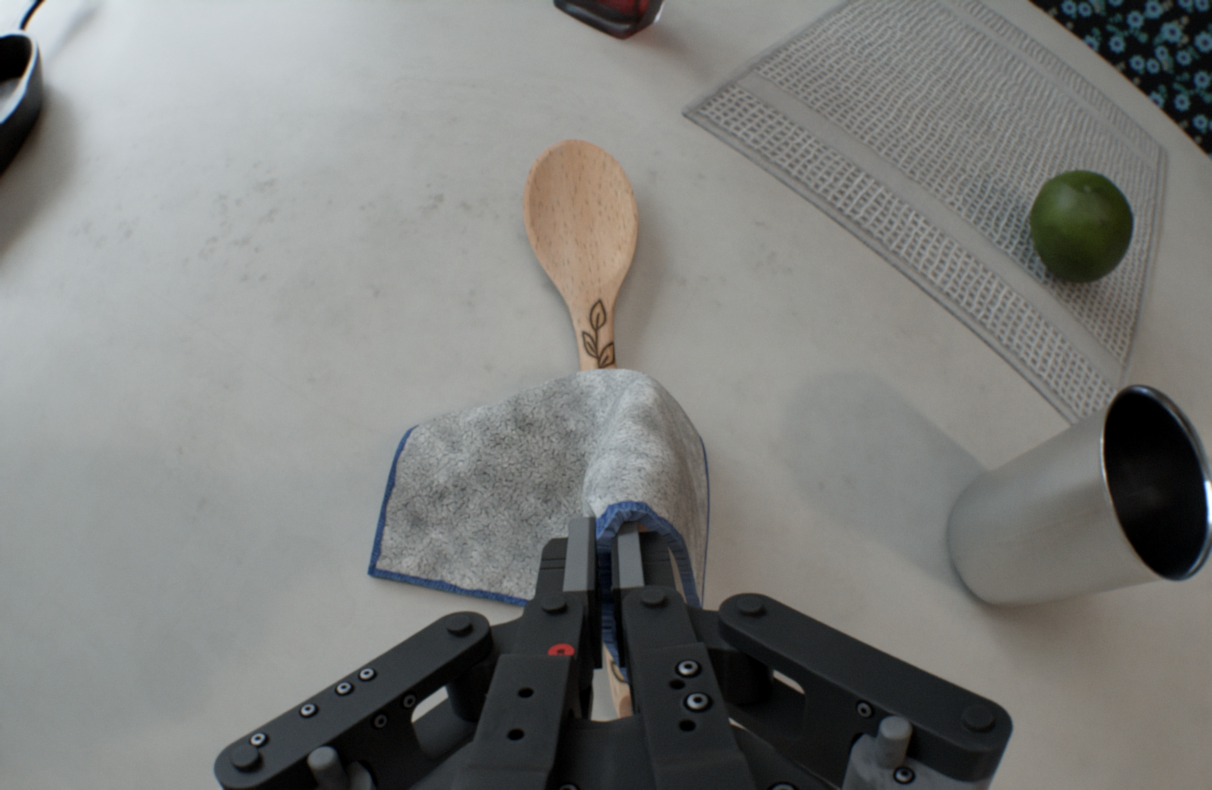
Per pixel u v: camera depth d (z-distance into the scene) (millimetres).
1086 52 491
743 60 395
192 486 252
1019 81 430
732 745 74
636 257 317
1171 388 317
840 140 365
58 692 204
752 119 364
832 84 389
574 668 100
